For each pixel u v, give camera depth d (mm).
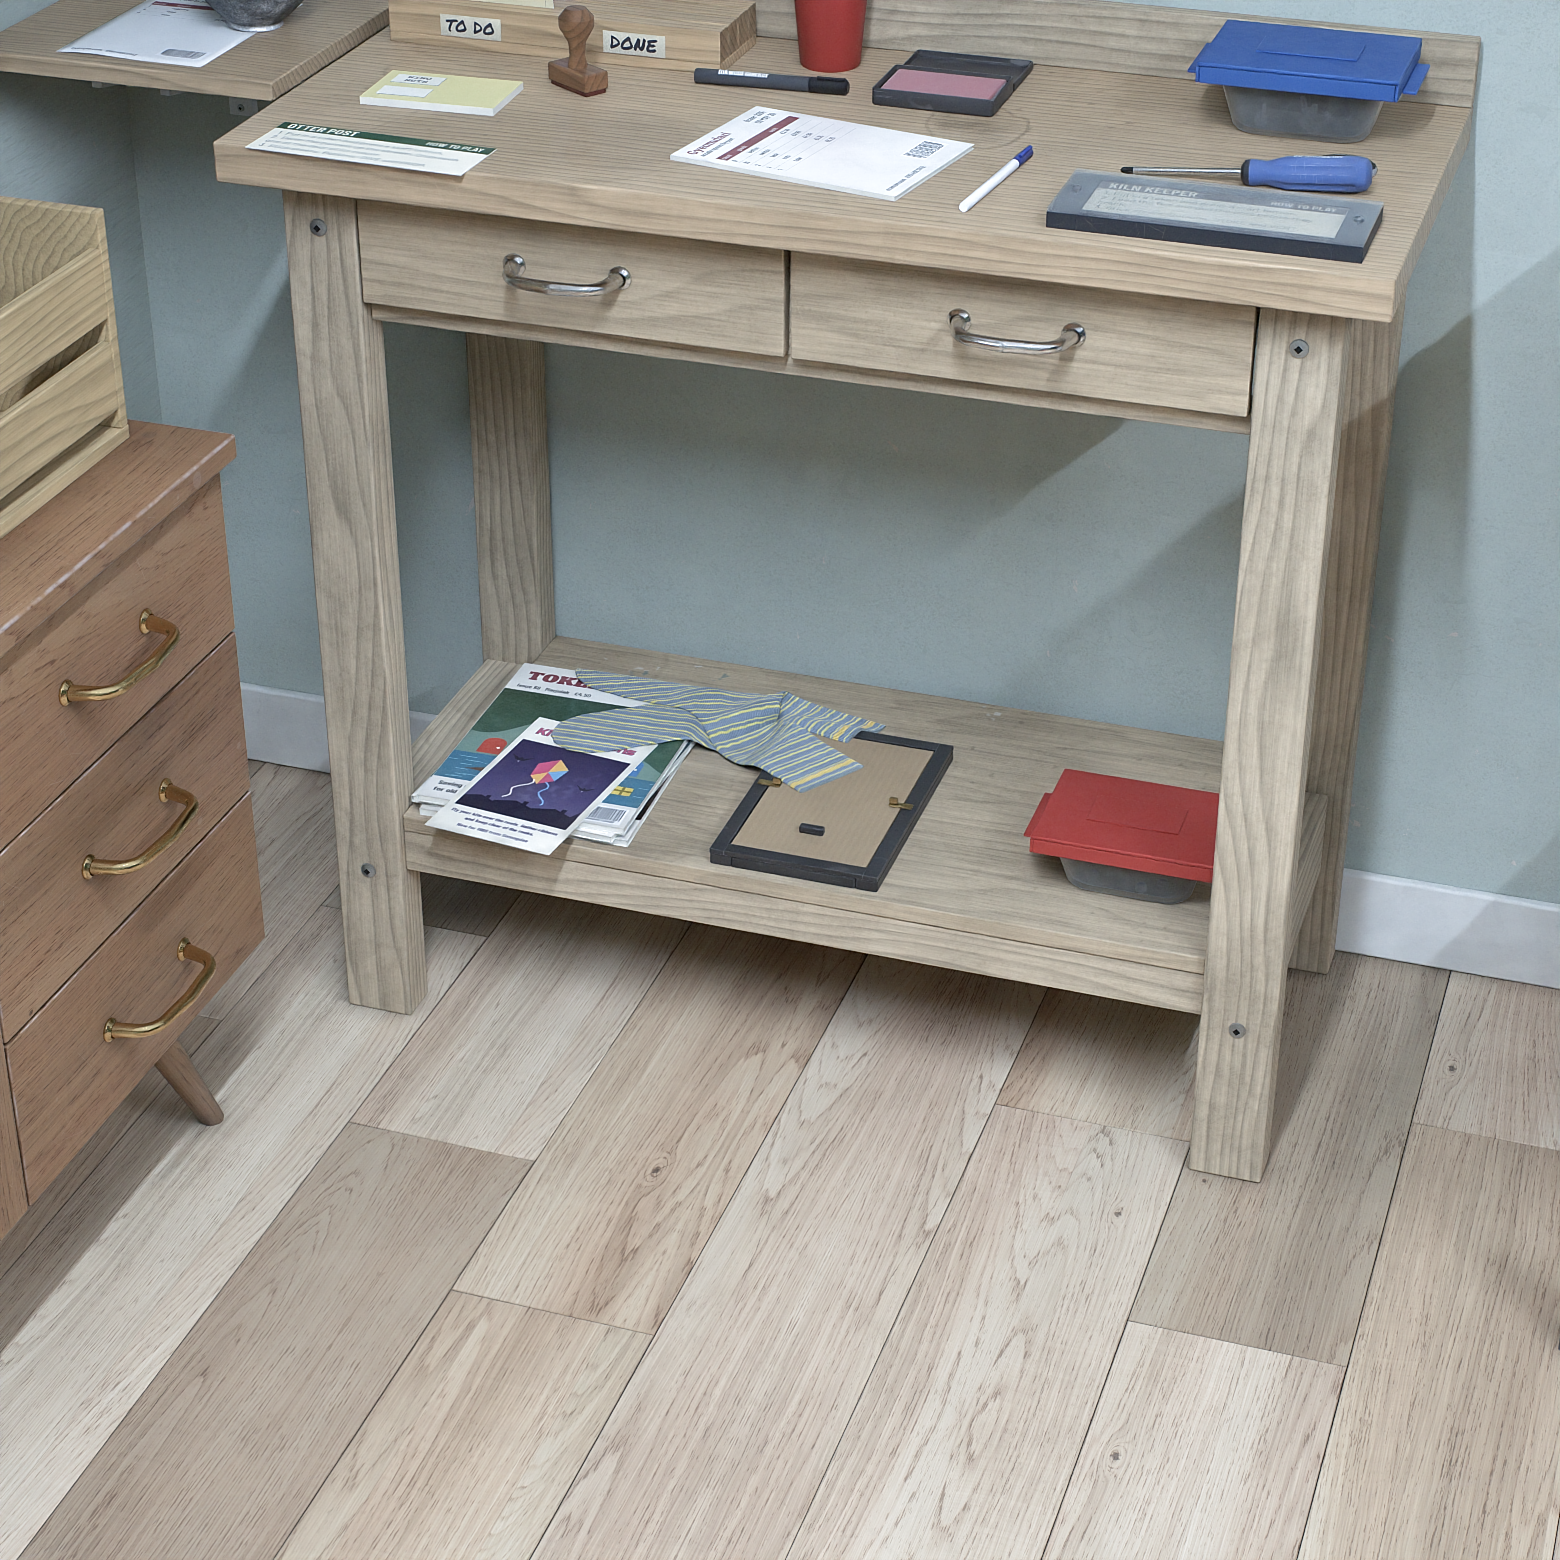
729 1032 3056
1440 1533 2460
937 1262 2750
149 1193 2832
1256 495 2518
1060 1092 2971
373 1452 2537
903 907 2838
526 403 3120
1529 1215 2810
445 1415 2576
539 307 2645
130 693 2512
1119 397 2515
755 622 3230
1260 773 2641
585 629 3302
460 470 3256
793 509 3151
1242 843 2680
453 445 3243
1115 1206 2819
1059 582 3095
